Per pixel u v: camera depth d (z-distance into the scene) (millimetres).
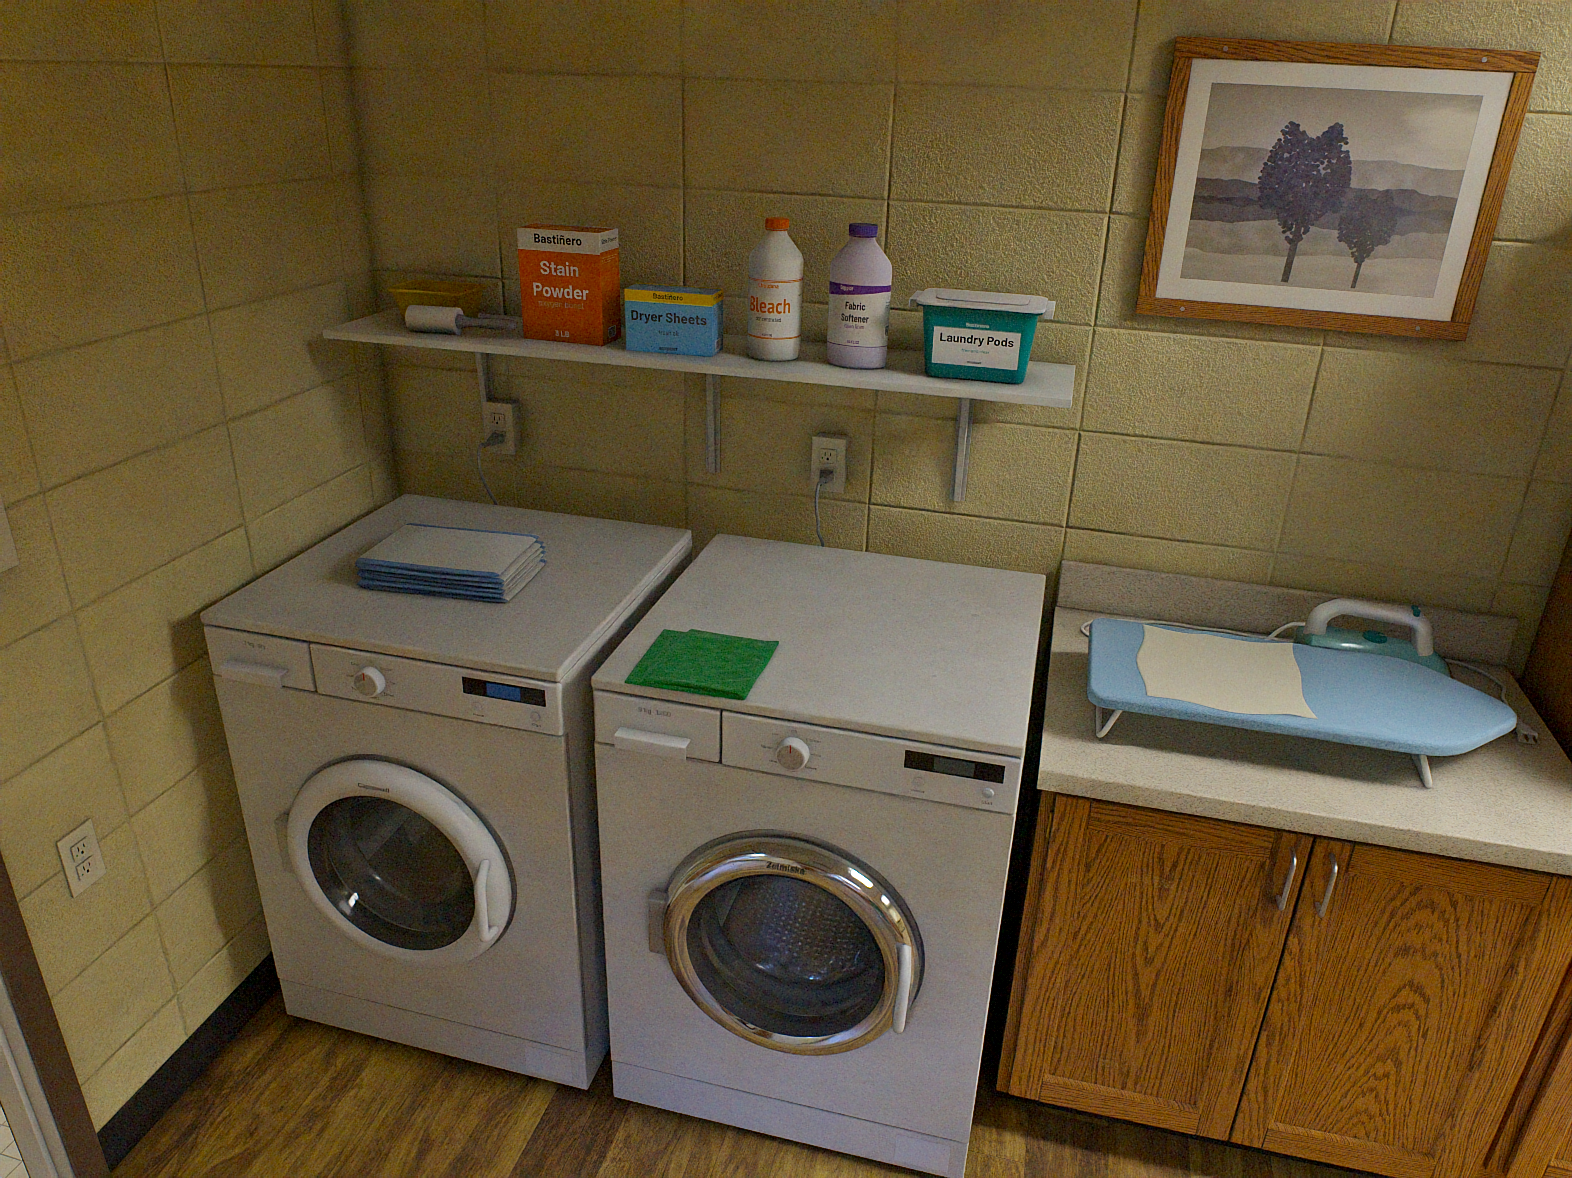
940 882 1758
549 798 1891
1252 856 1747
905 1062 1929
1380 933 1754
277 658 1915
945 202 2057
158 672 1952
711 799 1806
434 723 1889
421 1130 2090
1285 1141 1955
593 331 2116
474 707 1843
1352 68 1800
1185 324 2037
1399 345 1960
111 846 1896
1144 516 2197
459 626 1910
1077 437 2168
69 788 1794
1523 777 1766
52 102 1599
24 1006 1743
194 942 2127
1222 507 2152
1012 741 1633
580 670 1866
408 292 2215
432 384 2477
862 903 1754
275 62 2029
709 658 1818
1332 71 1809
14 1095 1813
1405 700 1784
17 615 1659
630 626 2071
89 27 1640
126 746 1901
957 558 2330
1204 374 2063
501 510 2418
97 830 1861
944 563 2232
